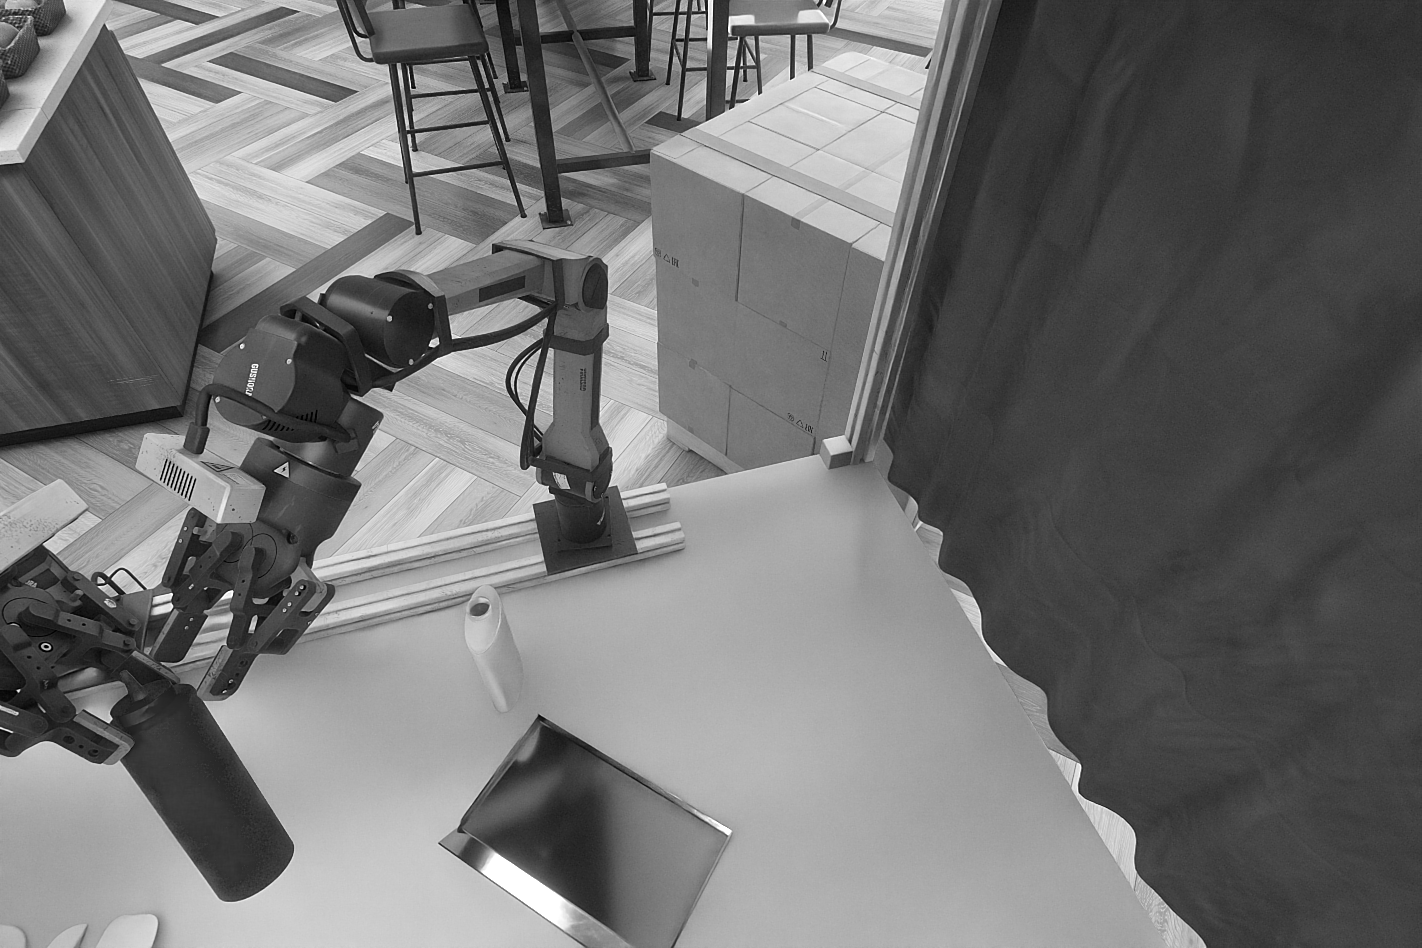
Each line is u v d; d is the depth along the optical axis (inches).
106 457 85.81
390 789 34.73
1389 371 19.67
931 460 44.01
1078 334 29.85
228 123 138.69
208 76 151.32
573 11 180.82
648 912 31.74
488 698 37.71
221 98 145.18
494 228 118.81
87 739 18.72
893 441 48.94
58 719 18.39
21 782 34.42
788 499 46.64
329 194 123.83
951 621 41.40
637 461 87.92
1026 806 35.12
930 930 31.71
